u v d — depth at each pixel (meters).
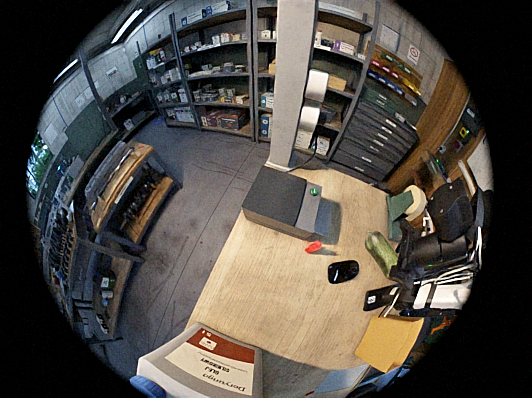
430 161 0.521
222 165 1.588
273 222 0.301
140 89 1.922
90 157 0.599
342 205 0.390
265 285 0.281
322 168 0.468
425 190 0.647
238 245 0.334
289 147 0.381
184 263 1.008
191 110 1.639
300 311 0.239
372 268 0.275
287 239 0.342
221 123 1.772
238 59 1.214
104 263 0.668
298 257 0.316
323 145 1.463
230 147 1.754
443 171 0.369
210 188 1.421
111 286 0.537
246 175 1.507
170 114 1.974
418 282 0.109
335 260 0.304
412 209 0.245
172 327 0.636
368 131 1.028
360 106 0.873
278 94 0.257
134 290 0.757
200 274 0.970
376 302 0.205
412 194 0.258
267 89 1.483
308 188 0.323
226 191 1.402
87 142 0.531
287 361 0.149
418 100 0.541
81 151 0.480
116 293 0.542
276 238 0.344
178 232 1.159
